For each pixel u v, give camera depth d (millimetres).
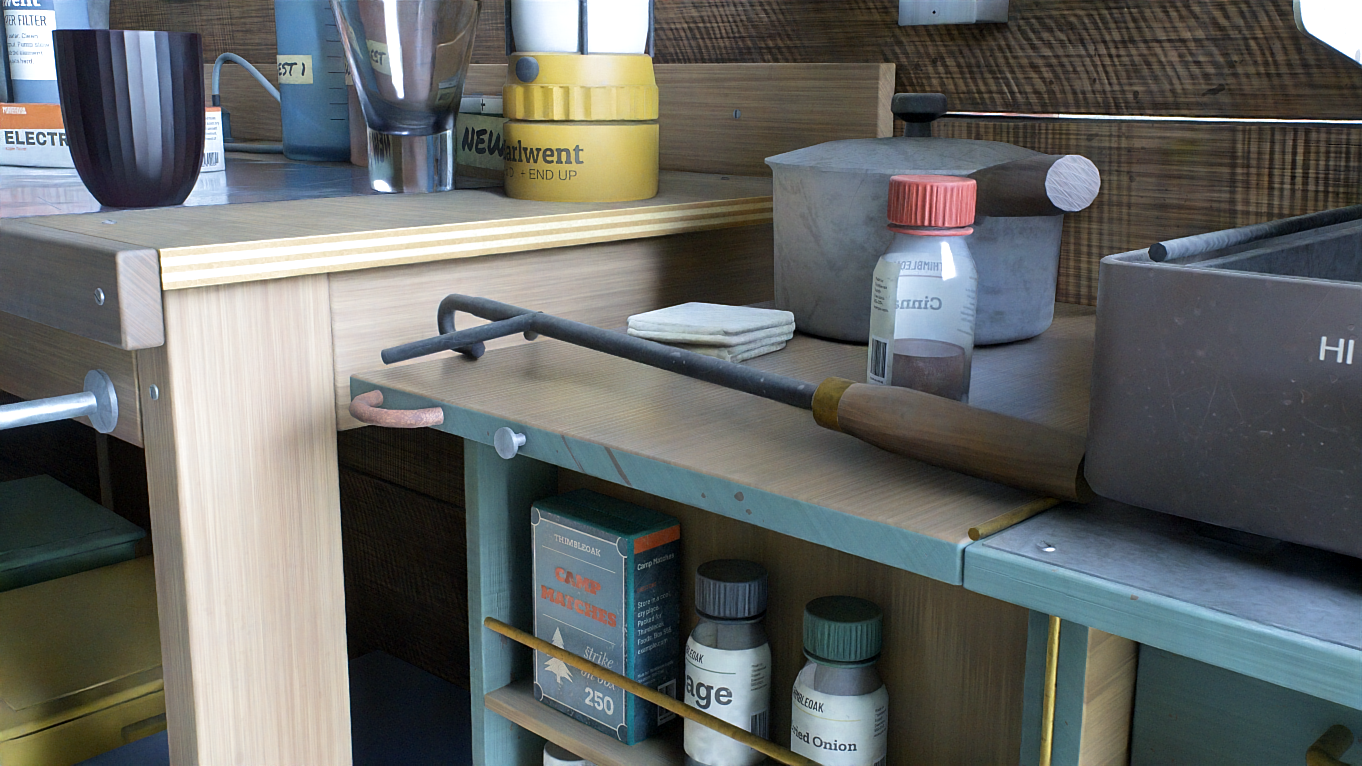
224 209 784
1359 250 544
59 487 1718
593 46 838
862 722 561
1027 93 928
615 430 533
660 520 652
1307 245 500
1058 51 908
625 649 645
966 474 462
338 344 706
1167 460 387
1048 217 705
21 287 672
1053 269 725
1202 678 464
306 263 659
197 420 652
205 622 673
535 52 843
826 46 1040
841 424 493
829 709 561
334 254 670
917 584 569
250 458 676
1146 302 384
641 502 683
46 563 1488
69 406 681
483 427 565
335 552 722
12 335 773
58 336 727
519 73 840
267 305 670
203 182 963
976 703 558
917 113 733
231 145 1364
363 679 1170
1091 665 458
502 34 1306
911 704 582
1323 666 336
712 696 608
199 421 653
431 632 1559
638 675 650
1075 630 457
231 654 686
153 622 1291
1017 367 655
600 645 658
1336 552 363
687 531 663
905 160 683
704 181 1030
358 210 786
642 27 859
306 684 722
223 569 675
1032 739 477
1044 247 708
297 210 782
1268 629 346
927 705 576
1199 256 447
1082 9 891
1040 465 433
